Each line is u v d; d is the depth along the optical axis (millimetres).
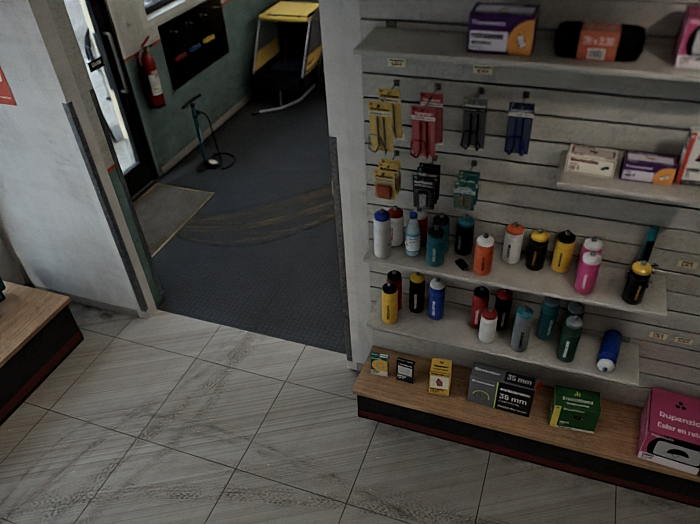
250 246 4464
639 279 2171
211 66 5767
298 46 6534
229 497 2889
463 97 2202
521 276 2416
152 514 2840
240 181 5211
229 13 5888
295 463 3018
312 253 4361
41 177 3362
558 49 1832
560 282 2376
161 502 2886
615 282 2361
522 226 2400
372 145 2246
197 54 5489
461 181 2225
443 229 2414
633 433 2760
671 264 2336
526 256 2514
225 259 4355
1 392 3246
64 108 2960
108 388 3458
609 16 1873
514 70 2077
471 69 2127
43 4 2704
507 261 2472
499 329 2724
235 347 3664
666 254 2317
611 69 1745
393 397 2987
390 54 1945
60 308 3500
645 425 2646
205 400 3357
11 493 2962
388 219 2428
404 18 2095
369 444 3085
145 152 5117
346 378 3431
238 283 4137
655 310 2229
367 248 2854
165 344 3714
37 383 3479
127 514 2846
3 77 2970
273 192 5043
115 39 4541
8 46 2834
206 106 5813
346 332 3292
